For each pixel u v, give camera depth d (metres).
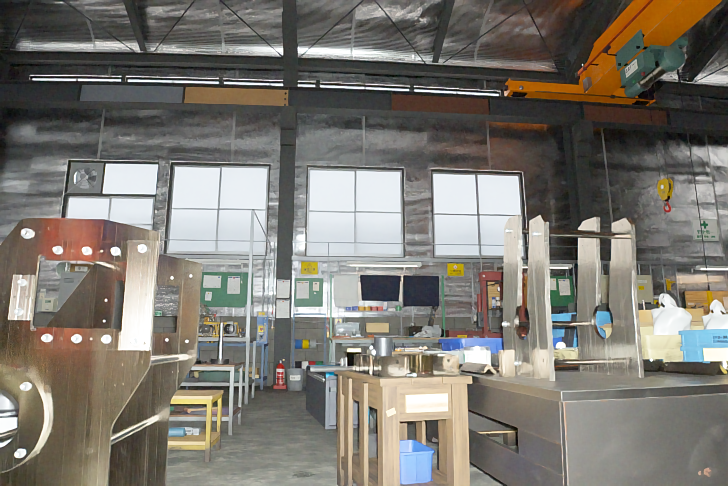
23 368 1.390
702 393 1.481
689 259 9.619
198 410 4.173
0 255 1.442
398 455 1.947
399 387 2.011
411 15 9.026
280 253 8.531
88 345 1.413
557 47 9.671
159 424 1.984
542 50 9.715
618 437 1.428
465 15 9.050
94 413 1.389
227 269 8.767
